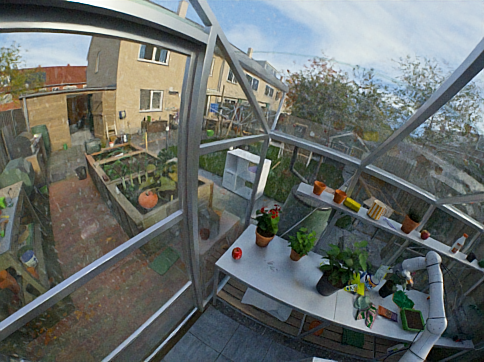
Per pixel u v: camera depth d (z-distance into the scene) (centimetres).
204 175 378.9
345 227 284.0
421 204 195.7
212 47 34.8
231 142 66.1
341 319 64.5
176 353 78.3
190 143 47.5
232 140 66.9
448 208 54.6
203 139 689.2
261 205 312.3
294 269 98.1
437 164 418.4
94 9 9.0
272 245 116.0
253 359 86.6
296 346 99.4
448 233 113.4
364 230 289.1
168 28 22.1
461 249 82.1
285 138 98.6
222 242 210.9
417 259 48.4
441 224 131.0
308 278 92.1
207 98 1018.9
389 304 69.1
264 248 112.1
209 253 189.2
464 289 54.4
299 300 76.9
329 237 256.7
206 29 31.2
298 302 75.6
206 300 123.7
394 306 66.8
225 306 131.5
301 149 648.7
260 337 106.7
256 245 113.4
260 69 66.8
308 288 84.9
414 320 50.3
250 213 134.0
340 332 90.8
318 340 86.1
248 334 108.2
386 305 68.9
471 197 32.3
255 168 410.1
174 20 21.6
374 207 75.0
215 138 710.2
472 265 37.2
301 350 95.5
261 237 104.7
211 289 145.7
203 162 442.4
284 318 100.1
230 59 43.8
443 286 29.9
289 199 140.8
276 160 597.6
